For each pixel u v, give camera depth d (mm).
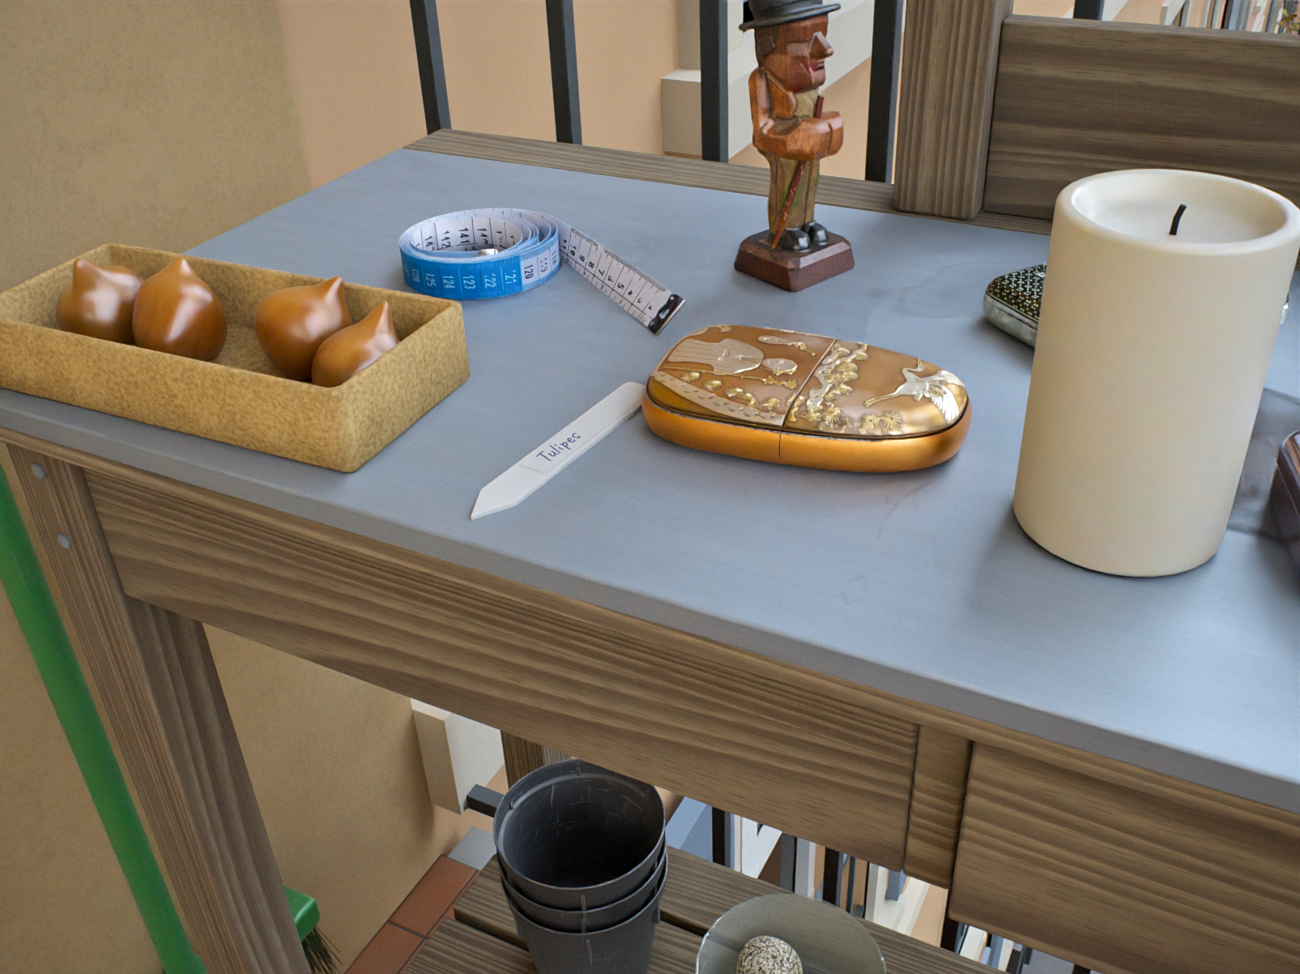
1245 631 360
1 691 798
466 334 552
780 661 376
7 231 729
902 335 534
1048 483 384
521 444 468
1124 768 335
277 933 769
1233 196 364
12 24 702
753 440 441
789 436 436
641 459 455
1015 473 437
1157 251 327
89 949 919
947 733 392
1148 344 341
